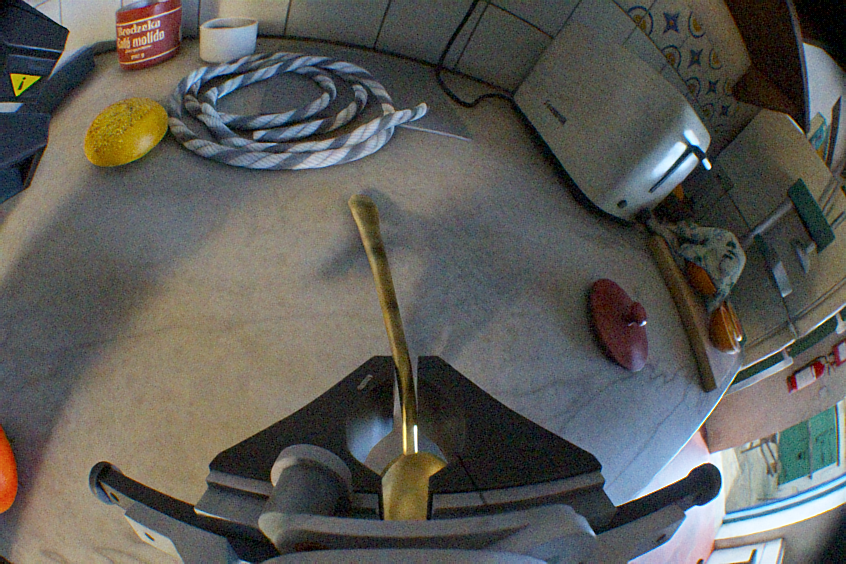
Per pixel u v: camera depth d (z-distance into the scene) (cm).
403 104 28.6
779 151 30.5
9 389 5.6
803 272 29.0
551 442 6.7
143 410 9.7
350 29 33.2
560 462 5.9
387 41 35.9
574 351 20.1
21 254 8.6
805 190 21.5
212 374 11.8
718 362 27.7
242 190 17.1
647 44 32.2
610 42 21.9
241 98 21.8
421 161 24.5
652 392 21.6
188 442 10.0
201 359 11.9
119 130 12.4
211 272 14.0
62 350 8.6
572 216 29.8
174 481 8.9
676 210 42.8
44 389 7.2
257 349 13.2
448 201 22.9
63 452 6.5
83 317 9.9
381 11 31.2
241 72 23.7
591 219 31.6
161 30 17.8
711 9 18.3
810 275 26.6
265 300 14.5
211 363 12.1
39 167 11.0
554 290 22.4
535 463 6.0
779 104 21.1
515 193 27.3
